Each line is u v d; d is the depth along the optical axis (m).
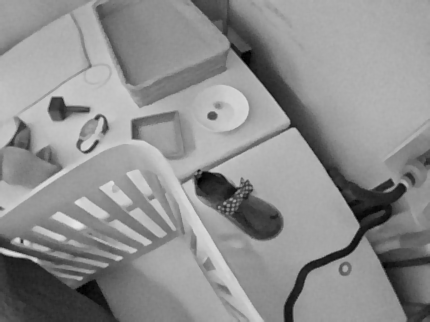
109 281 0.355
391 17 0.260
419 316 0.221
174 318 0.341
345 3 0.319
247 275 0.373
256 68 0.706
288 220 0.404
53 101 0.416
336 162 0.580
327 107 0.516
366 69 0.364
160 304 0.348
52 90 0.479
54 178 0.136
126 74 0.486
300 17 0.434
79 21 0.573
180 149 0.425
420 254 0.403
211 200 0.360
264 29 0.564
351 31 0.346
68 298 0.159
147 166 0.171
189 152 0.439
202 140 0.447
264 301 0.359
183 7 0.531
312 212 0.410
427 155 0.275
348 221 0.405
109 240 0.382
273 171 0.432
